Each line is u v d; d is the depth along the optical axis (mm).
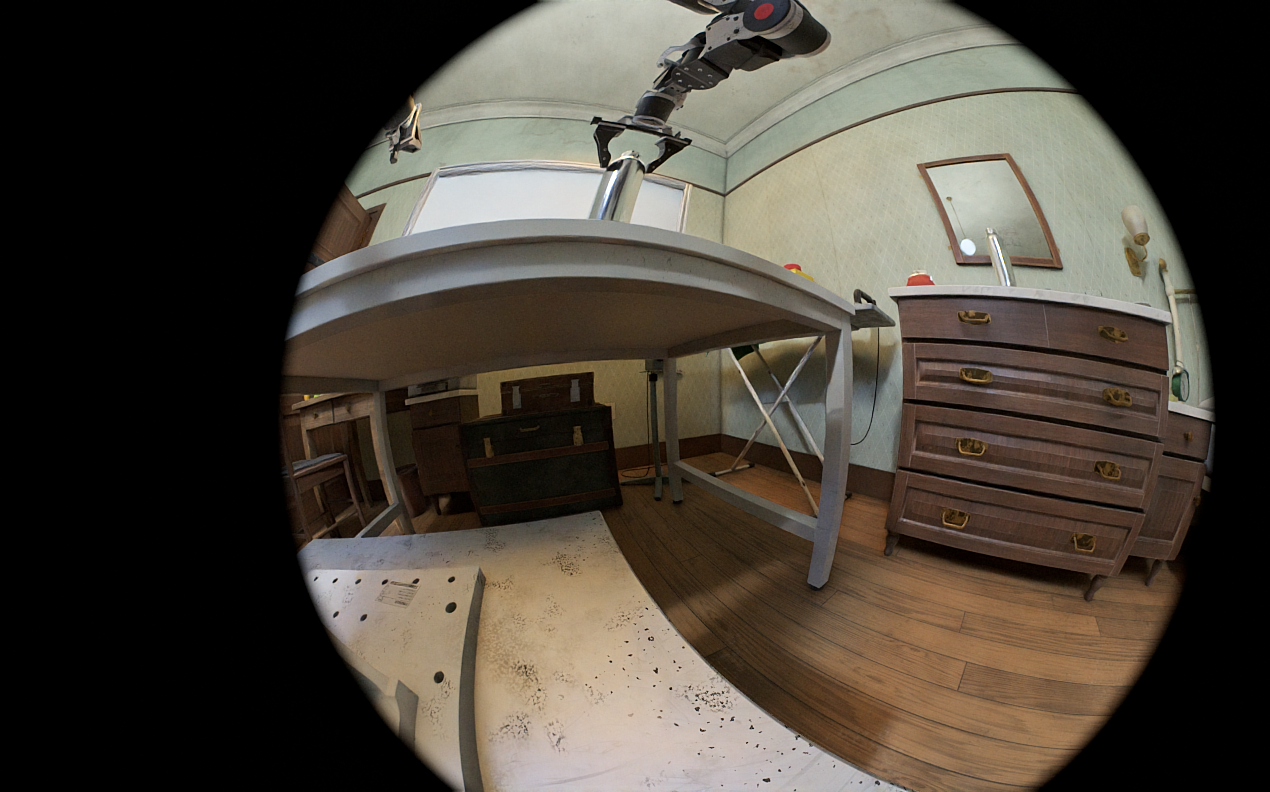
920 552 695
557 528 153
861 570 686
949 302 470
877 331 1130
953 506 522
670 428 1177
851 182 942
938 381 555
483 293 122
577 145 745
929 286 496
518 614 59
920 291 523
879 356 1147
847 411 551
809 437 1359
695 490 1427
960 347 477
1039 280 352
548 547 126
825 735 154
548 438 887
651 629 83
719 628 490
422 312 99
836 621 485
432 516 448
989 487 432
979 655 184
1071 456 204
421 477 408
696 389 2049
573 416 964
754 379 1867
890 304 1039
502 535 116
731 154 1669
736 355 1772
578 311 403
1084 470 161
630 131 970
